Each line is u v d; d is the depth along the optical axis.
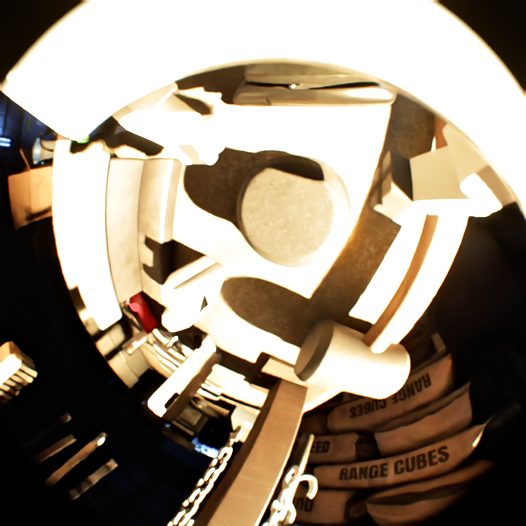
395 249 0.108
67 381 1.963
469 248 0.473
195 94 0.114
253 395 0.244
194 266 0.147
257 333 0.183
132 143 0.165
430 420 0.132
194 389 0.155
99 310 0.121
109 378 3.536
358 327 0.139
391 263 0.112
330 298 0.141
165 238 0.169
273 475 0.061
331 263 0.131
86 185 0.075
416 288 0.081
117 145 0.179
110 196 0.117
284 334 0.170
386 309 0.099
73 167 0.055
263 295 0.163
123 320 0.345
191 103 0.120
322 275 0.137
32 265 2.005
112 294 0.138
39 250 0.414
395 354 0.097
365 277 0.124
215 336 0.211
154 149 0.155
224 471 4.061
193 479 2.772
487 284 0.395
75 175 0.060
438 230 0.065
